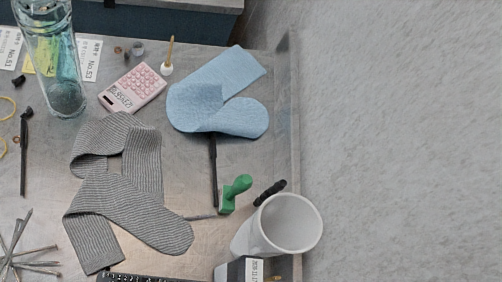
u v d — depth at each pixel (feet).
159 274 1.107
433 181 0.610
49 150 1.223
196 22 1.509
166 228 1.132
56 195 1.178
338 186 0.893
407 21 0.718
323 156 0.983
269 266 1.116
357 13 0.898
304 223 0.877
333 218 0.899
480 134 0.535
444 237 0.576
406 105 0.694
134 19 1.531
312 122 1.069
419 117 0.657
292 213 0.901
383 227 0.718
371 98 0.803
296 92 1.138
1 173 1.199
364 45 0.853
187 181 1.194
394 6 0.762
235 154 1.223
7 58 1.322
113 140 1.220
